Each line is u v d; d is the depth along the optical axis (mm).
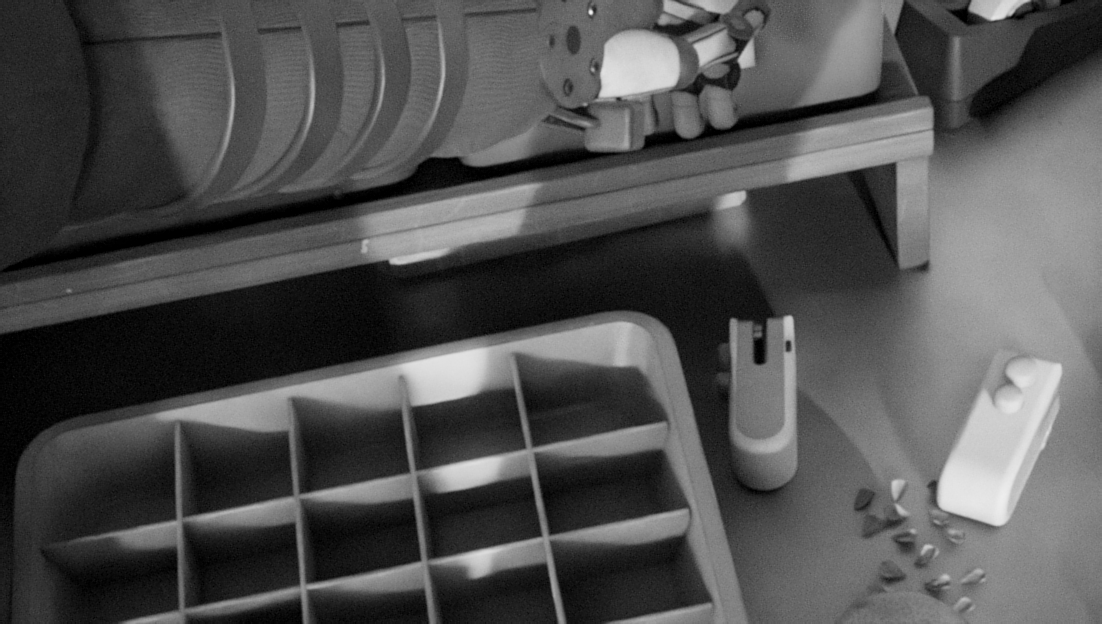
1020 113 1235
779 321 1096
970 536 1027
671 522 1012
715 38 918
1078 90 1243
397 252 1089
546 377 1106
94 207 532
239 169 570
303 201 1091
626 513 1061
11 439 1156
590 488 1076
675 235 1201
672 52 892
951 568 1015
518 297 1182
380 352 1166
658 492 1063
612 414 1109
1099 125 1219
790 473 1059
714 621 970
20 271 1073
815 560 1029
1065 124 1224
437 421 1111
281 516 1054
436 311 1183
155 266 1072
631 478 1074
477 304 1182
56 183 496
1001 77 1222
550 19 699
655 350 1080
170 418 1095
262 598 1006
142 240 1093
